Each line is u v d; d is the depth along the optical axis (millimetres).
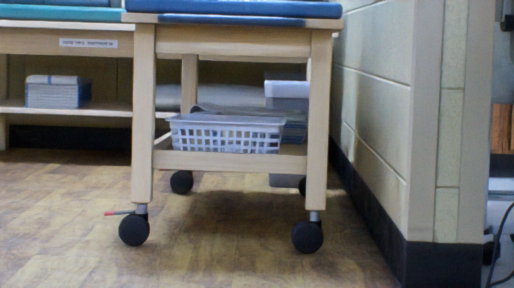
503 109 4272
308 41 2613
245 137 2835
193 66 3551
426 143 2264
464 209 2277
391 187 2605
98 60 4844
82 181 3827
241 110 3339
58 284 2241
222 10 2571
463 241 2283
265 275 2394
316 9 2559
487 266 2574
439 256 2286
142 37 2618
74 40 4168
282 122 2748
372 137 3077
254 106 4281
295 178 3828
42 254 2540
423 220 2279
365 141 3275
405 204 2321
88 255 2546
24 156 4541
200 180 3962
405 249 2298
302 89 3775
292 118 3297
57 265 2425
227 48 2624
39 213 3117
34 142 4874
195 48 2628
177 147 2840
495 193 3050
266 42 2618
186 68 3552
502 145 4286
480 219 2279
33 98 4268
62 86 4267
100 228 2908
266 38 2617
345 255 2650
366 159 3227
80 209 3213
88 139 4873
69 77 4268
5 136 4734
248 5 2567
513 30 2552
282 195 3647
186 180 3590
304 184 3577
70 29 4164
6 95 4720
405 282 2291
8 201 3319
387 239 2616
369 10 3286
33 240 2708
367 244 2806
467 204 2276
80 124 4871
